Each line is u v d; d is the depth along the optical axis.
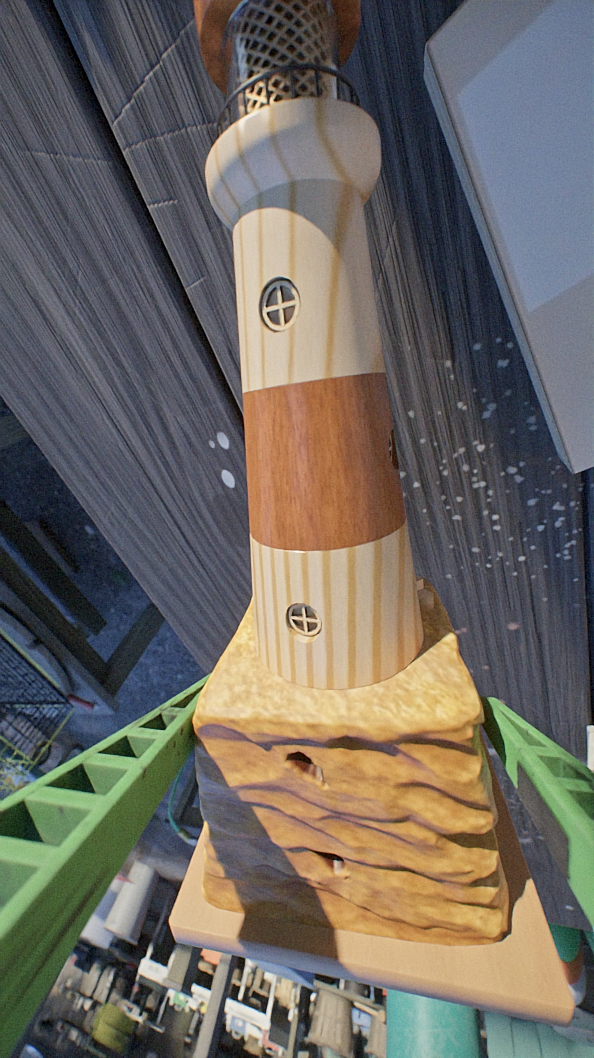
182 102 0.132
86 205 0.158
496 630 0.225
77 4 0.126
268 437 0.073
